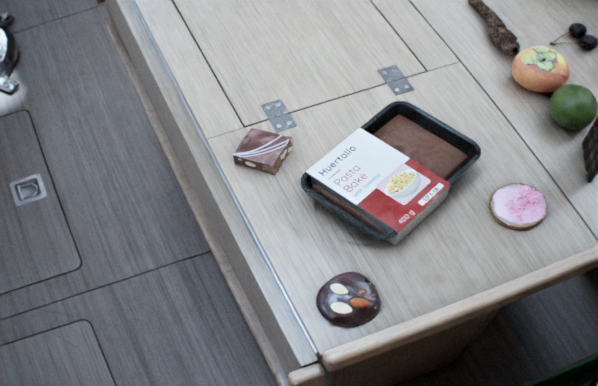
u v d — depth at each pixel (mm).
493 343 1537
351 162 901
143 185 1776
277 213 918
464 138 914
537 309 1570
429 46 1047
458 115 983
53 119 1892
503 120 976
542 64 961
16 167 1820
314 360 844
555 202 909
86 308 1618
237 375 1528
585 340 1526
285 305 881
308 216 914
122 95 1921
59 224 1731
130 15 1137
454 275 865
